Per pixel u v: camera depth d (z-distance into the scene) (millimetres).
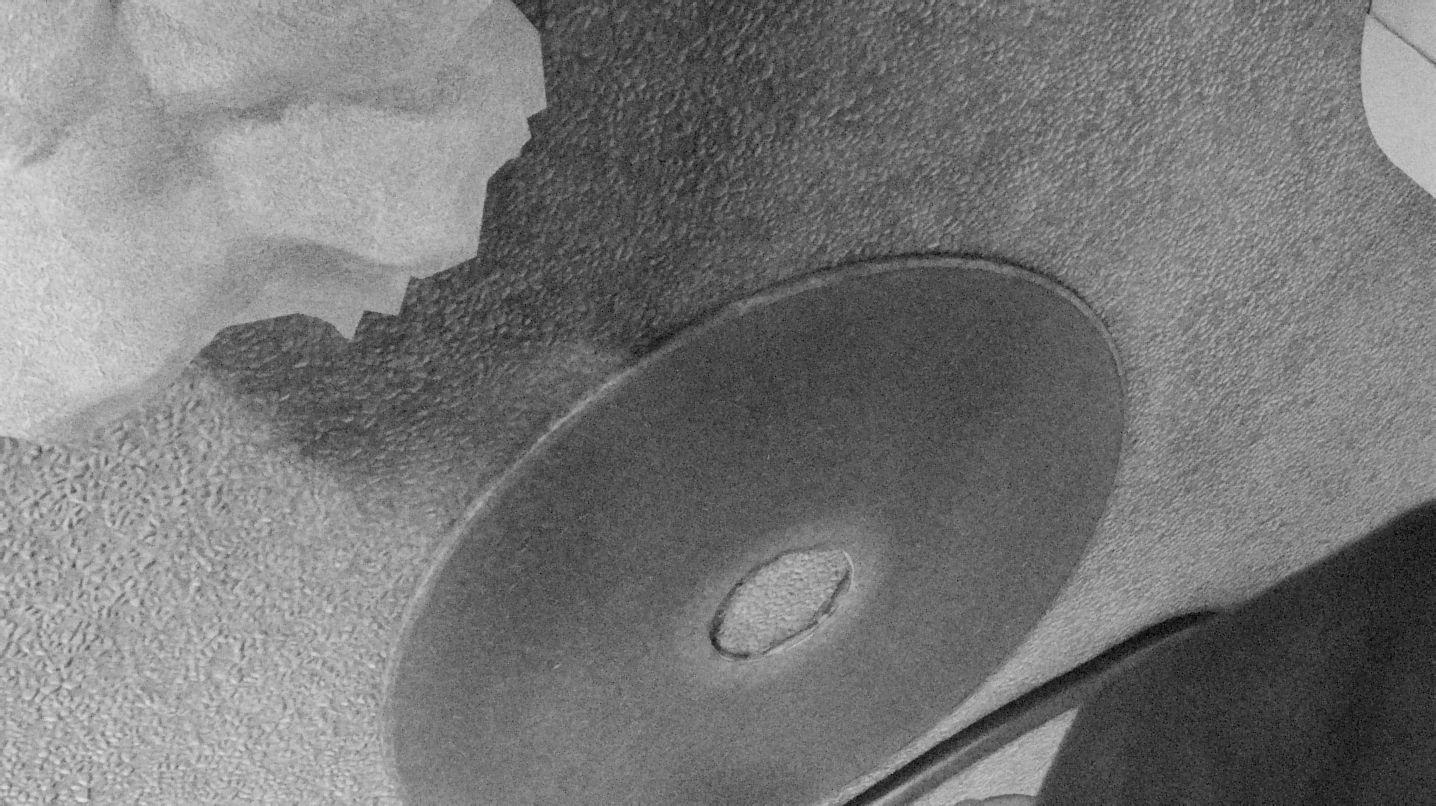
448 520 206
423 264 141
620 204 187
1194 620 309
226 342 174
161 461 179
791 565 245
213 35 116
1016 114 206
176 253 127
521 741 238
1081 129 213
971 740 297
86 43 111
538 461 203
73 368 126
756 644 253
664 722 251
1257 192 239
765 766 273
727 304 204
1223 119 225
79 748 201
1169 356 255
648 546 223
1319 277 261
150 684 200
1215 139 227
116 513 181
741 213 196
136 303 126
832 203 202
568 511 212
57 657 190
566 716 239
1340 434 297
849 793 296
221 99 122
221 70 119
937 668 278
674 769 261
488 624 218
